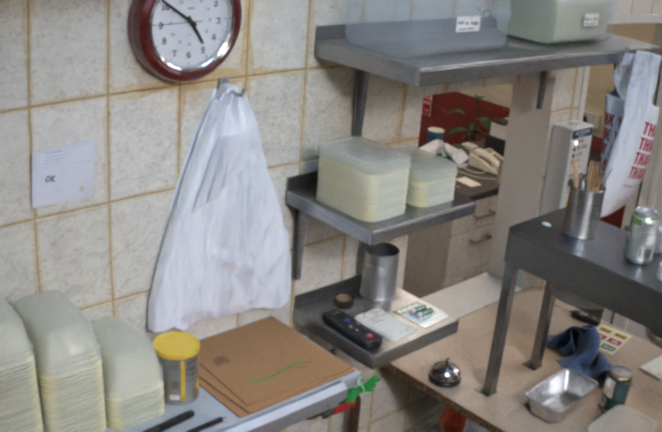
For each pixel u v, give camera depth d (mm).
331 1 1733
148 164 1567
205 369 1664
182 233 1612
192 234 1626
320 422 2172
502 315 1982
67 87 1399
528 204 2562
